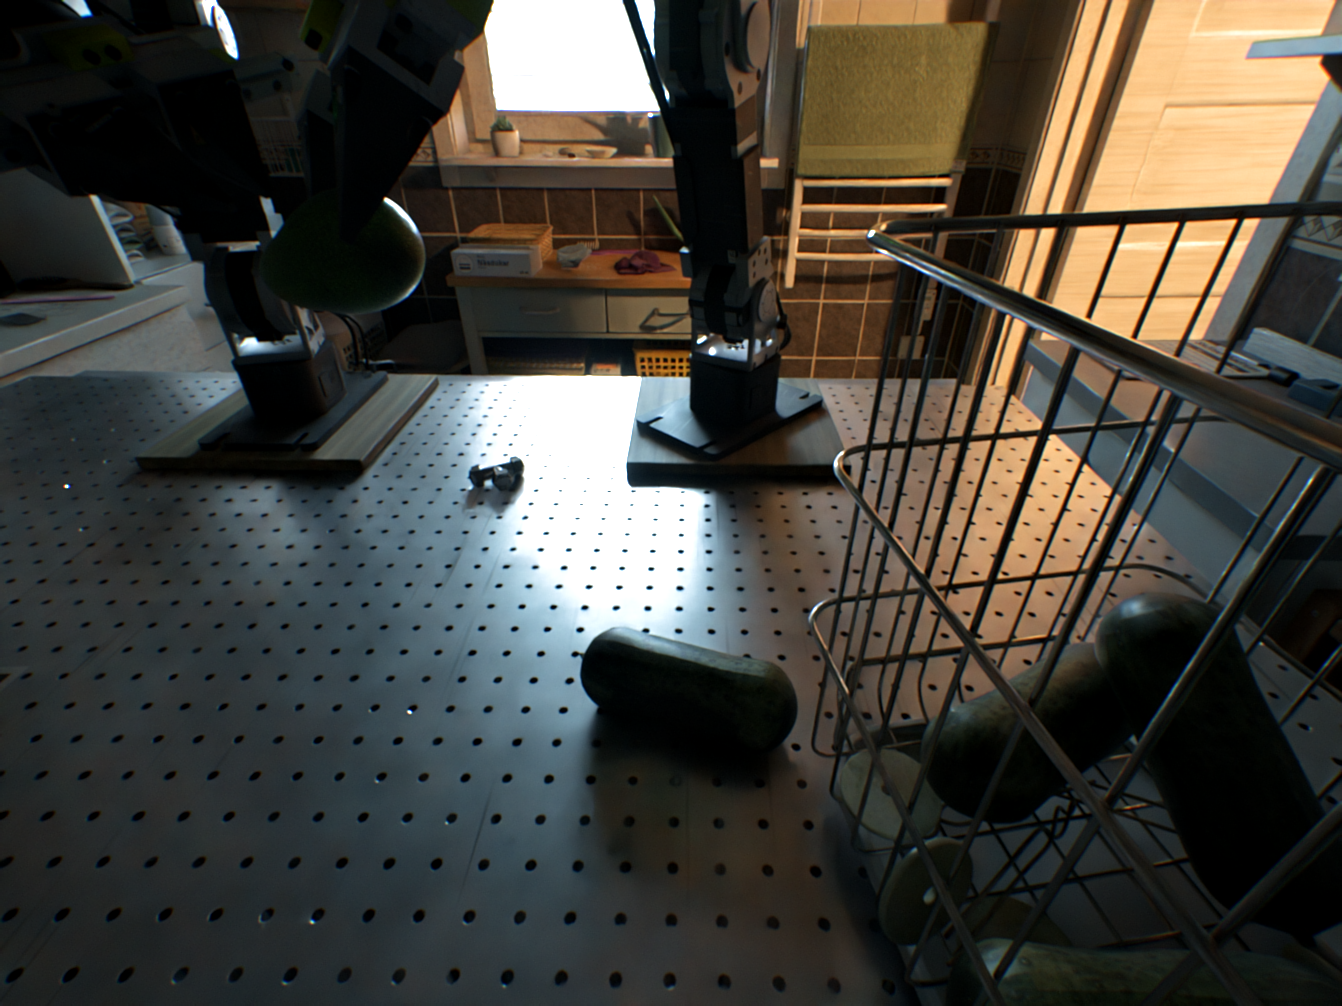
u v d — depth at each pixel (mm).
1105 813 138
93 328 1095
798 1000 290
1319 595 603
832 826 357
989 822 294
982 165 1939
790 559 559
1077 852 150
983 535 589
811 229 2051
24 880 336
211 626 490
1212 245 1760
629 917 319
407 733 409
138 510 624
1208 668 275
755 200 585
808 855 344
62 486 661
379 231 300
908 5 1736
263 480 671
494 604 510
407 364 1989
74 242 1281
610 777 382
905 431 768
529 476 679
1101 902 307
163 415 802
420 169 1993
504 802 369
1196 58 1526
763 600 514
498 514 618
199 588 527
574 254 1855
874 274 2122
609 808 366
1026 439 753
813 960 303
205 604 514
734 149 542
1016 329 1918
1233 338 278
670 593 521
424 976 298
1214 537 694
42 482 667
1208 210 245
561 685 441
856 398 850
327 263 301
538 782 380
